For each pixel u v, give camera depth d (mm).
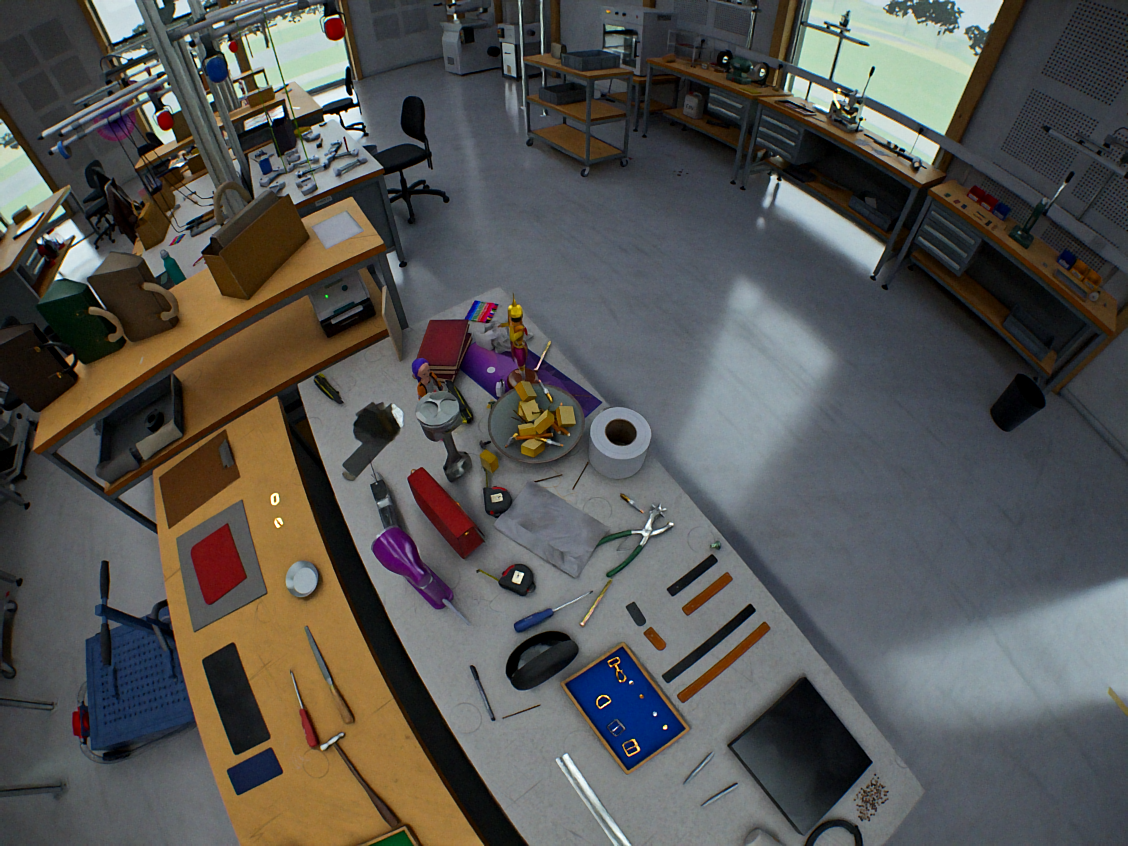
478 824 838
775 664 913
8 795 831
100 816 1036
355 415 1346
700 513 1148
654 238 3118
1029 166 1873
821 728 786
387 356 1479
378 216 2625
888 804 670
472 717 877
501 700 901
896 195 2851
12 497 1787
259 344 1549
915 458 2052
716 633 968
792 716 813
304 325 1592
